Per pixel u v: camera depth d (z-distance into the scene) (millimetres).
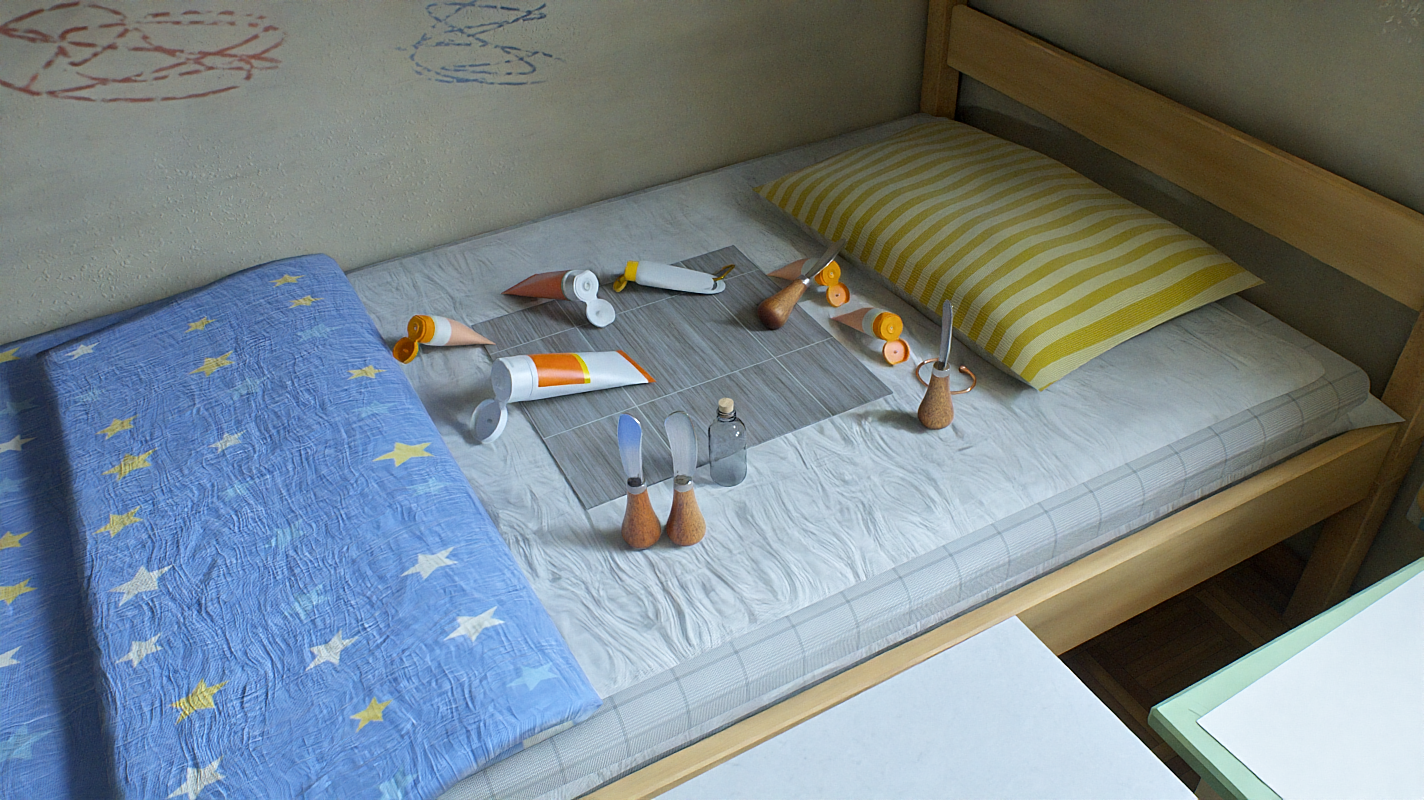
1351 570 1447
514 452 1201
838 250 1387
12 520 1106
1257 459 1221
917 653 1051
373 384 1222
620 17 1584
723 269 1469
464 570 992
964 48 1786
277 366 1243
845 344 1336
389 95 1488
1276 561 1595
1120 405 1218
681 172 1782
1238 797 807
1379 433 1274
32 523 1102
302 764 837
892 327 1292
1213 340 1307
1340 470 1273
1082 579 1118
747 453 1185
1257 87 1386
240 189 1463
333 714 873
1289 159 1323
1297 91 1339
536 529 1107
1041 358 1213
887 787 579
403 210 1590
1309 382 1248
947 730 604
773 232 1553
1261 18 1350
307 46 1403
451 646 918
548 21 1536
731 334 1356
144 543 1033
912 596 1042
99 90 1319
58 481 1150
